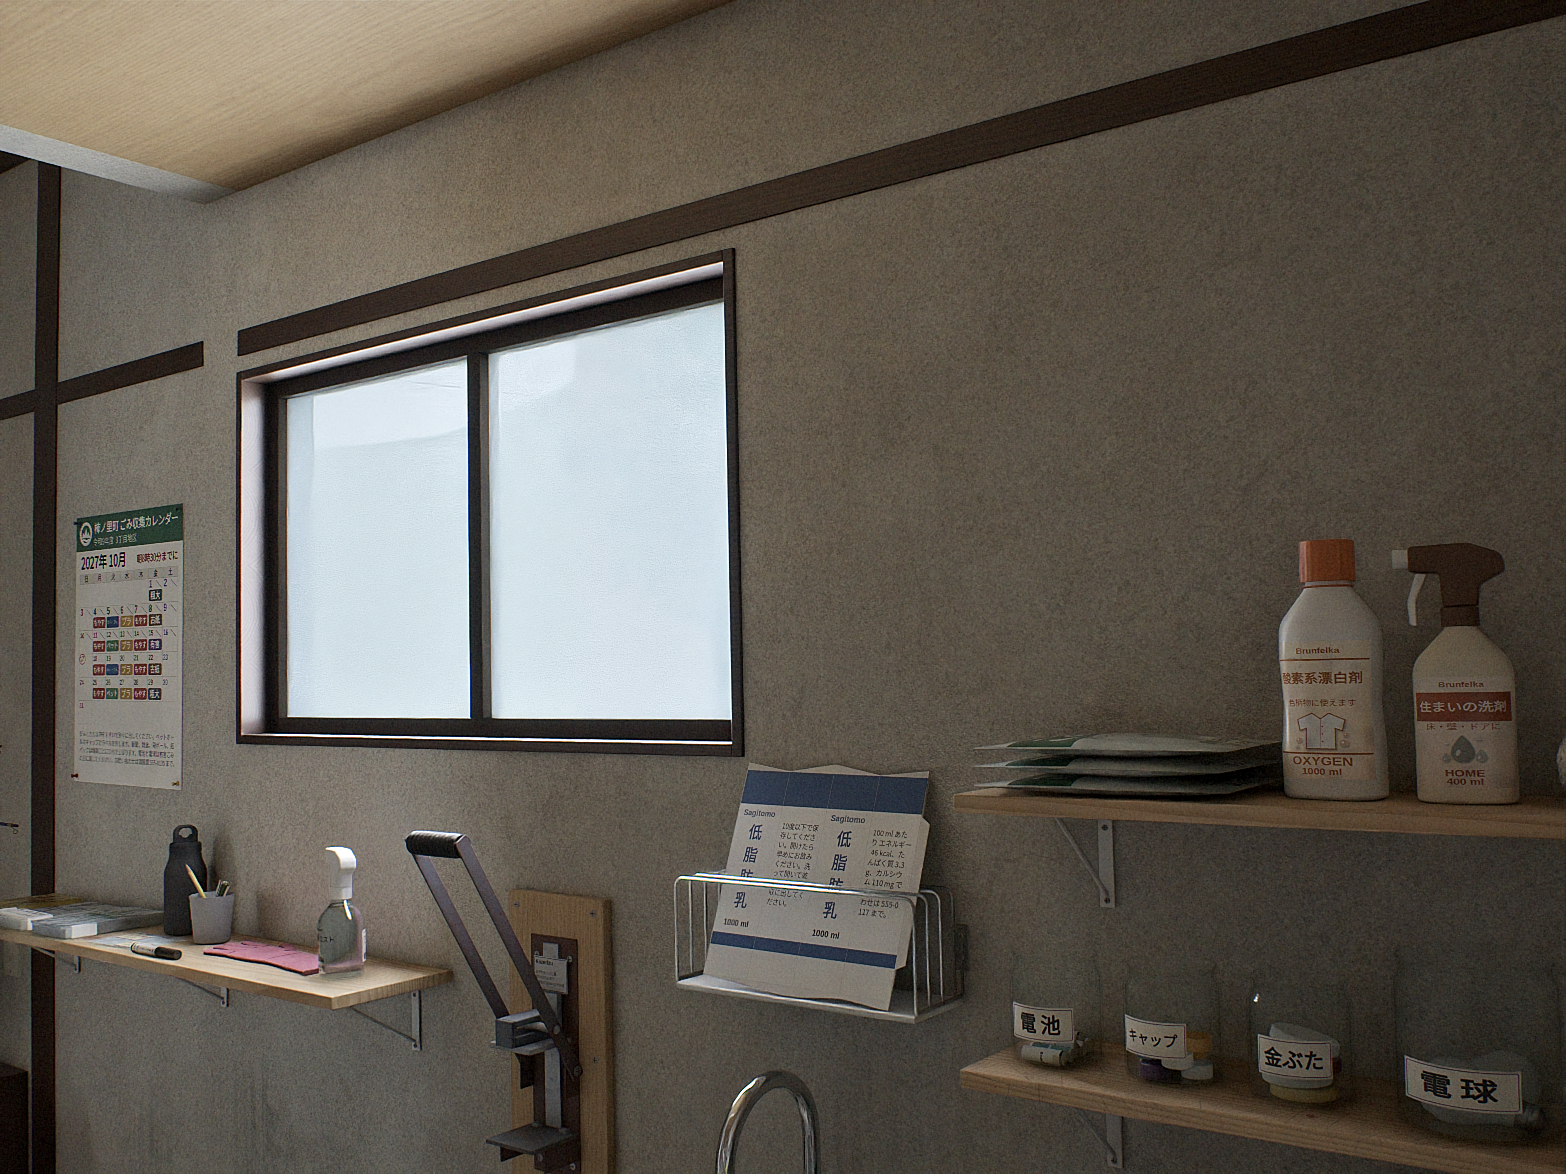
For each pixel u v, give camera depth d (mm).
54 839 3042
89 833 2956
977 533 1721
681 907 1981
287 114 2333
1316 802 1332
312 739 2492
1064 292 1662
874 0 1835
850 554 1831
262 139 2438
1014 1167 1664
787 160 1912
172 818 2766
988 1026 1690
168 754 2778
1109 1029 1599
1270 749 1502
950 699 1736
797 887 1725
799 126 1902
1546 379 1354
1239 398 1534
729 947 1807
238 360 2679
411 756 2338
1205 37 1568
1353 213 1467
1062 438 1658
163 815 2786
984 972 1696
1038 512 1673
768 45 1938
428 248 2355
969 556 1726
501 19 2014
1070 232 1659
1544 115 1361
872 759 1801
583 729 2179
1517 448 1368
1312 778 1356
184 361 2785
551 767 2143
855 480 1830
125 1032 2849
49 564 3084
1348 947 1447
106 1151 2881
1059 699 1649
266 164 2558
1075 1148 1619
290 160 2541
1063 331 1661
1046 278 1676
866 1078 1790
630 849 2042
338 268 2501
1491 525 1380
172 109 2299
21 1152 3062
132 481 2895
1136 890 1586
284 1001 2529
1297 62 1502
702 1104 1948
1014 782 1481
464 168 2307
